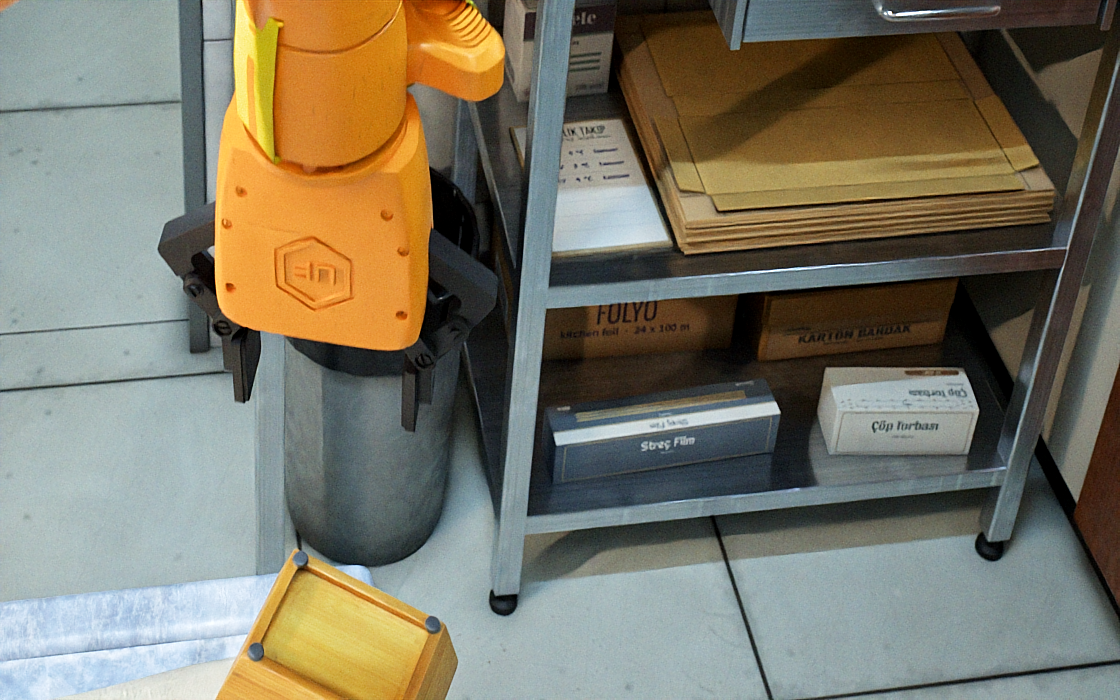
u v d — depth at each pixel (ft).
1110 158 6.928
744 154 7.196
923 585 7.853
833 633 7.624
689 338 8.080
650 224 7.034
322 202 2.497
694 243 6.932
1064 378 7.877
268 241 2.561
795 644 7.568
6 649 3.442
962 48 7.892
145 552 7.706
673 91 7.490
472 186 8.207
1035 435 7.630
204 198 8.193
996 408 7.979
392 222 2.509
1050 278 7.267
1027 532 8.124
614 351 8.045
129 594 3.552
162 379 8.485
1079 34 7.642
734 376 8.021
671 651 7.498
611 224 7.019
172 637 3.498
